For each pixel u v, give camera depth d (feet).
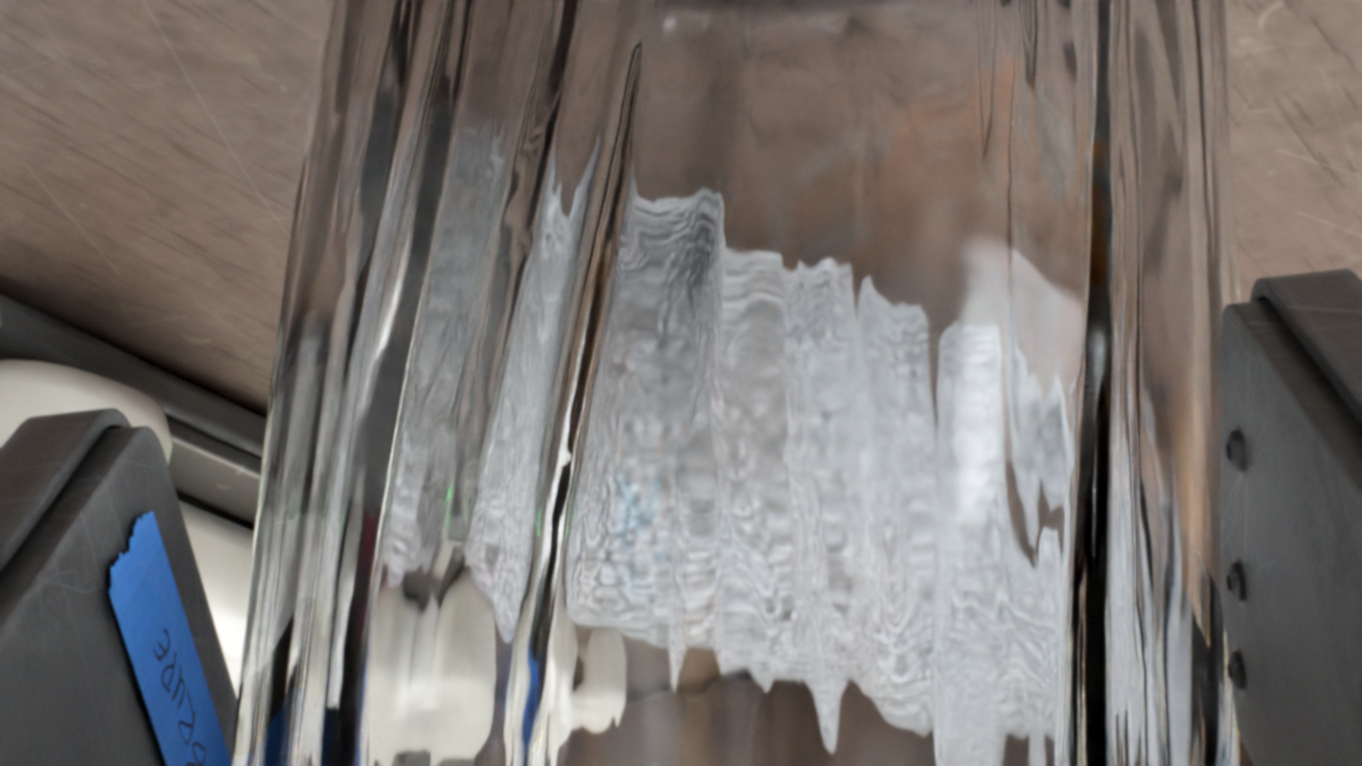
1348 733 0.283
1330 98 0.721
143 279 0.925
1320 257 0.835
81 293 0.943
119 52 0.742
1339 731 0.288
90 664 0.309
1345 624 0.278
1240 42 0.692
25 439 0.334
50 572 0.298
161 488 0.351
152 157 0.816
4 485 0.317
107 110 0.782
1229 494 0.348
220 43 0.732
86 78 0.761
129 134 0.799
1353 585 0.271
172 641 0.345
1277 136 0.748
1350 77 0.708
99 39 0.735
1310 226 0.811
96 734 0.309
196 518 1.055
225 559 1.061
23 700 0.283
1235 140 0.752
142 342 0.993
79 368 0.949
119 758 0.317
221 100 0.770
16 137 0.807
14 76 0.763
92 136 0.802
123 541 0.330
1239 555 0.346
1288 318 0.315
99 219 0.870
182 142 0.803
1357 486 0.264
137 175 0.831
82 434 0.333
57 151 0.816
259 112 0.777
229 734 0.374
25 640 0.286
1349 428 0.280
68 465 0.324
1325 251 0.830
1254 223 0.811
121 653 0.323
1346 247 0.825
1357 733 0.278
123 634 0.322
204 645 0.365
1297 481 0.297
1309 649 0.301
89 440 0.335
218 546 1.059
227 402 1.027
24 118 0.792
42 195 0.853
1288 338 0.313
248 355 1.000
